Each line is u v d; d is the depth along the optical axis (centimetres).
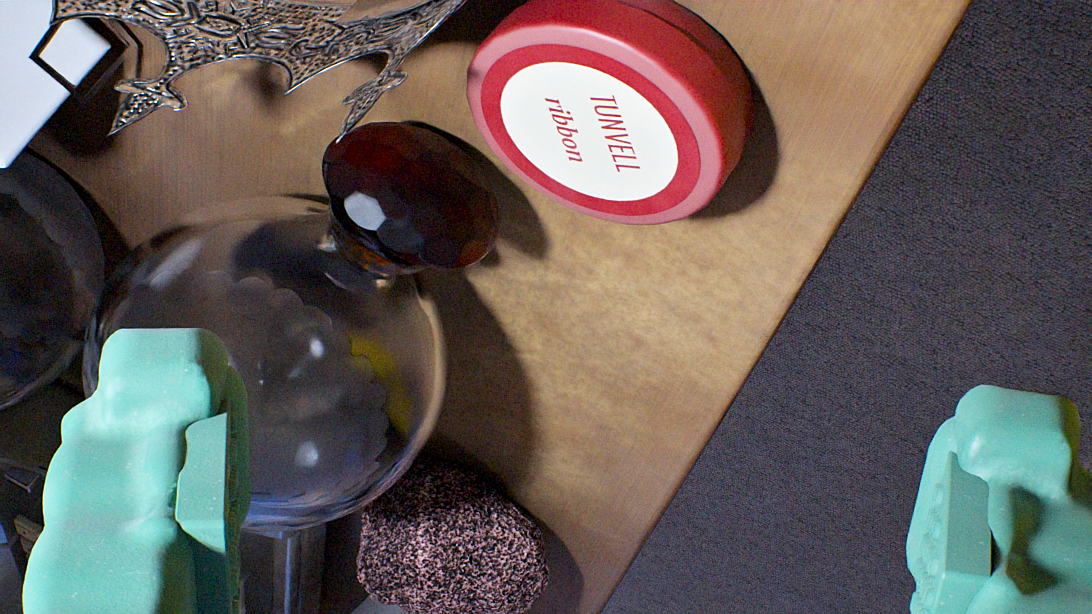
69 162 49.9
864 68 32.1
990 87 123.0
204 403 18.7
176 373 18.7
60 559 16.0
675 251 39.6
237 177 46.0
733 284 39.6
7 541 62.8
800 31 32.2
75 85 41.7
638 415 46.2
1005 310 142.1
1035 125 123.8
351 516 61.2
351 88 40.4
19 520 60.2
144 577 15.9
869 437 166.7
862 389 160.8
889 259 144.0
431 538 50.4
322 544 61.2
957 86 124.5
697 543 200.9
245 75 42.0
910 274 144.3
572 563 55.7
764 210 36.9
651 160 34.0
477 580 51.3
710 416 44.6
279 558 58.1
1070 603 16.5
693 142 32.9
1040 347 143.7
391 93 39.8
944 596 16.8
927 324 148.5
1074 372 144.1
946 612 16.9
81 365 57.2
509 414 49.5
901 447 165.5
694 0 32.8
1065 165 125.5
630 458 48.3
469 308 45.9
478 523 51.4
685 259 39.7
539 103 34.2
